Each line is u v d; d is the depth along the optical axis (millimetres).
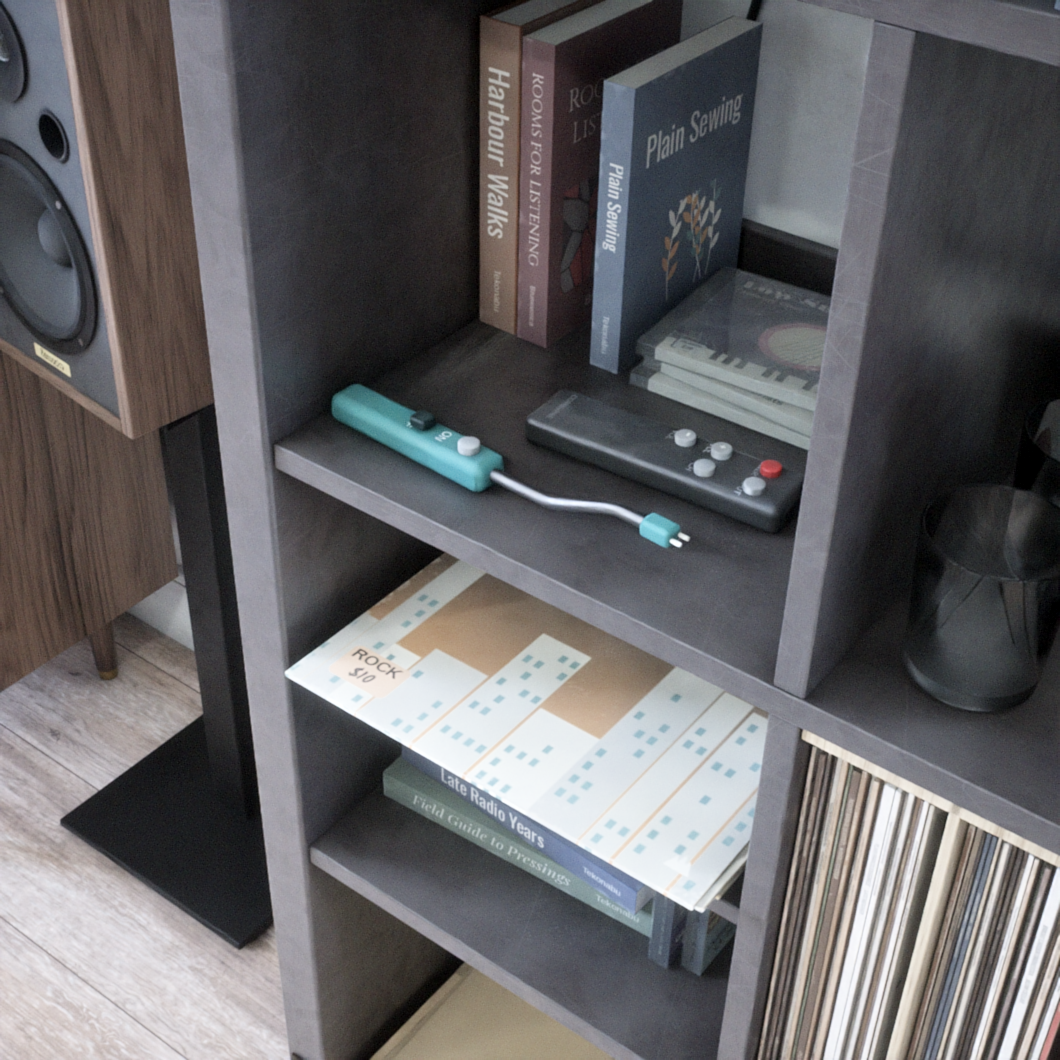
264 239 894
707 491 912
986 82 675
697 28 1124
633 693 1036
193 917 1610
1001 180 739
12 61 1125
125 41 1089
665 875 915
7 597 1604
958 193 699
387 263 992
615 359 1036
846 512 740
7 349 1343
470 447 924
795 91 1100
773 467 918
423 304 1039
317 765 1149
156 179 1157
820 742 807
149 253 1182
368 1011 1364
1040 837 743
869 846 851
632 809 955
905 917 853
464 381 1030
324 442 970
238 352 936
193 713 1868
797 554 753
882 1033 921
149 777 1754
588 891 1134
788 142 1122
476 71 991
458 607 1101
